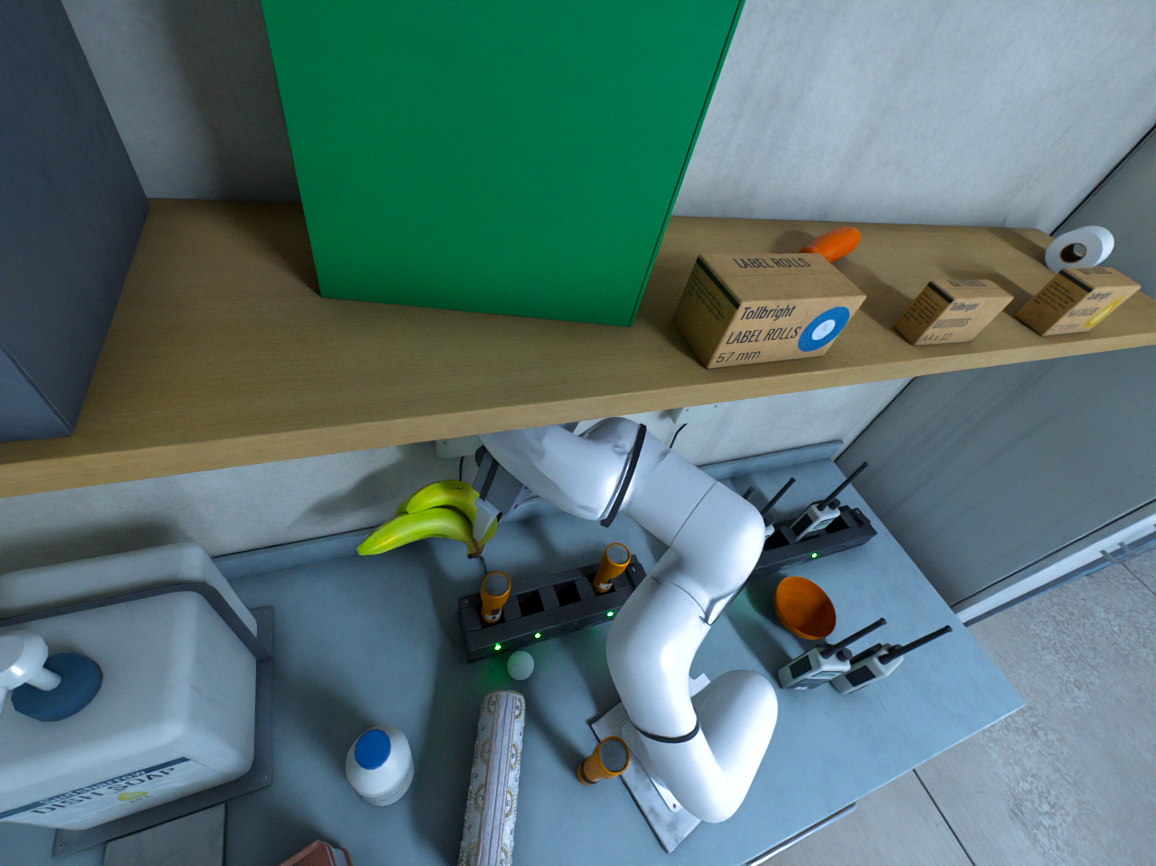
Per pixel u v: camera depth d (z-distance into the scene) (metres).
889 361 0.472
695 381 0.393
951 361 0.512
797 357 0.439
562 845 0.685
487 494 0.610
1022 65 0.597
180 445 0.268
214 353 0.312
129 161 0.366
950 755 1.779
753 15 0.455
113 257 0.324
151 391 0.285
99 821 0.581
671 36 0.271
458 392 0.333
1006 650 2.113
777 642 0.944
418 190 0.317
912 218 0.736
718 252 0.547
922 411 1.140
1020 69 0.600
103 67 0.342
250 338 0.326
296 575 0.843
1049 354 0.588
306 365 0.321
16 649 0.402
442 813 0.681
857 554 1.121
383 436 0.314
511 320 0.395
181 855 0.601
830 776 0.812
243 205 0.421
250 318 0.338
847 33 0.497
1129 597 2.459
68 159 0.287
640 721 0.475
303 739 0.702
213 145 0.394
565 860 0.676
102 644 0.500
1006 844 1.630
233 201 0.422
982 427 1.032
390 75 0.270
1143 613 2.410
